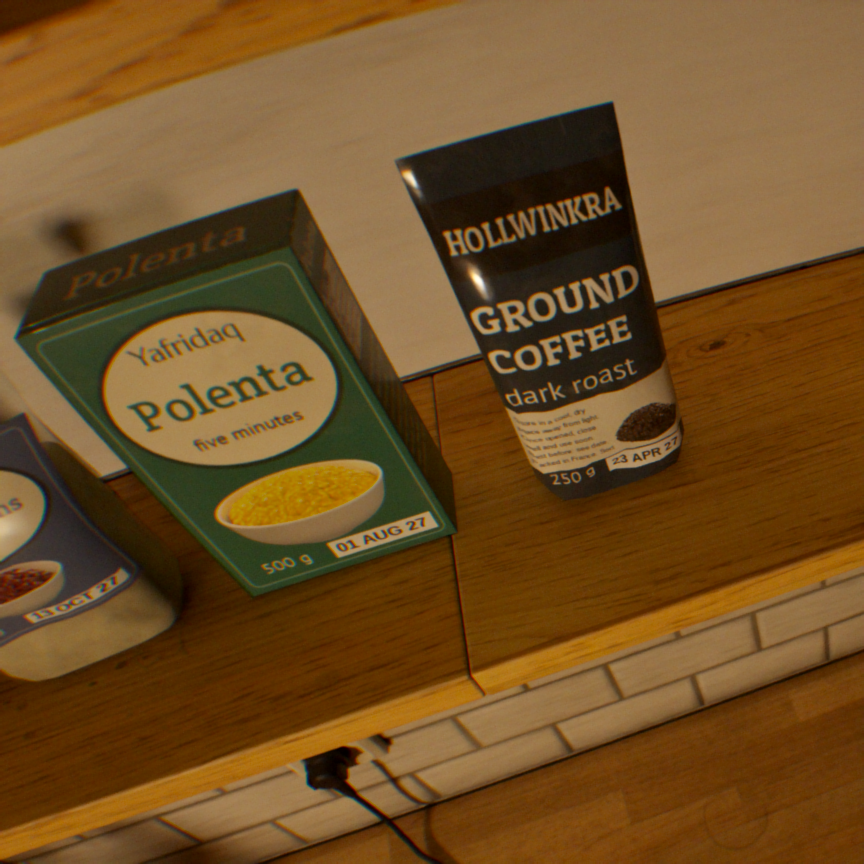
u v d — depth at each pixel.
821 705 0.924
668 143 0.441
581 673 0.791
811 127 0.465
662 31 0.395
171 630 0.384
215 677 0.367
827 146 0.478
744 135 0.454
